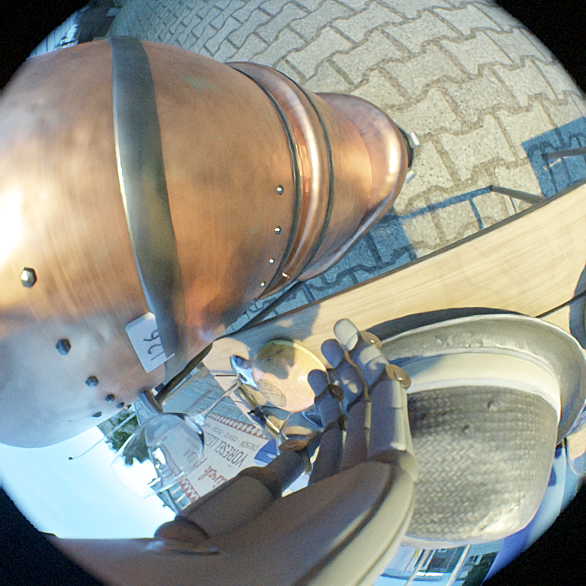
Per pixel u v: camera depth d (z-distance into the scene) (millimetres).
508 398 70
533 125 190
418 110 397
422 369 122
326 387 104
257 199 126
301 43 420
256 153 115
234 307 167
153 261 76
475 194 420
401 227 591
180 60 64
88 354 61
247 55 521
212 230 102
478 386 86
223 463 952
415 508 58
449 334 118
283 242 187
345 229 332
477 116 305
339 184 230
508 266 82
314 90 512
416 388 115
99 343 66
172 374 143
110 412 98
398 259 639
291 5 307
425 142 438
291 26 383
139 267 72
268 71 154
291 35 409
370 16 253
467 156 385
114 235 60
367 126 312
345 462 53
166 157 68
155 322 89
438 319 121
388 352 150
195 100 73
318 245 249
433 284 115
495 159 336
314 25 353
